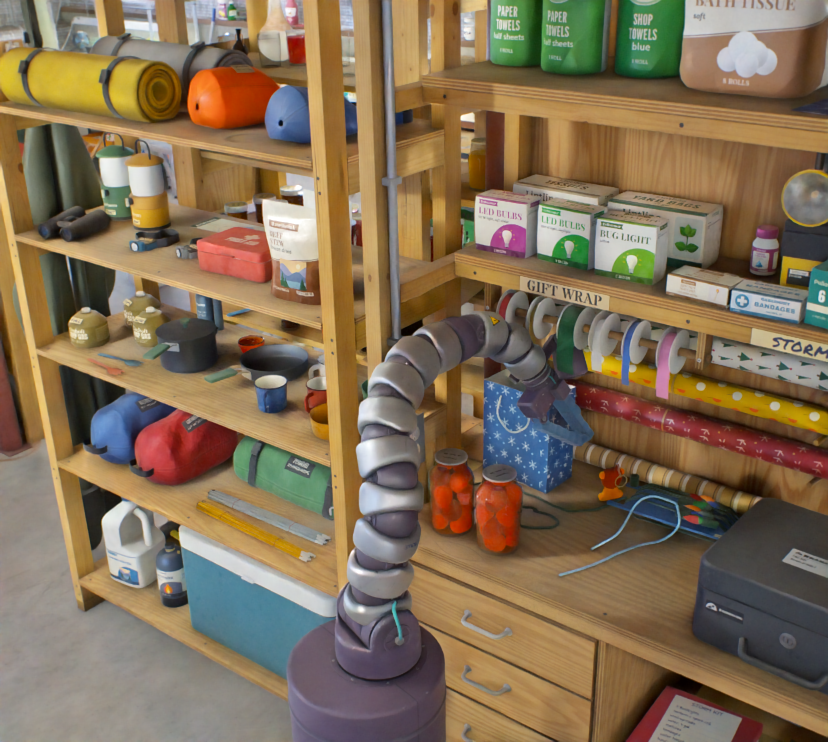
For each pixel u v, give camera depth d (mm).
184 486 3096
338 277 2254
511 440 2426
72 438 3356
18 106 2750
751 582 1820
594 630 2030
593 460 2496
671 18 1862
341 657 1934
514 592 2125
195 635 3162
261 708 3065
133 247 2777
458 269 2231
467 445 3241
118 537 3311
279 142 2319
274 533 2864
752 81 1716
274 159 2217
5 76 2714
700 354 2009
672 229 2086
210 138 2367
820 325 1821
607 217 2032
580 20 1911
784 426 2222
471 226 6561
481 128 3022
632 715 2253
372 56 1870
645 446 2452
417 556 2265
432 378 1961
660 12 1855
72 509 3336
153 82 2498
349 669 1926
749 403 2196
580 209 2085
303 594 2780
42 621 3444
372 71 1879
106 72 2498
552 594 2069
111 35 3021
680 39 1890
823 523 1978
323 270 2247
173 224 2999
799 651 1804
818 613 1755
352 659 1912
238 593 2967
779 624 1811
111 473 3171
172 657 3273
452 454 2224
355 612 1892
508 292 2255
